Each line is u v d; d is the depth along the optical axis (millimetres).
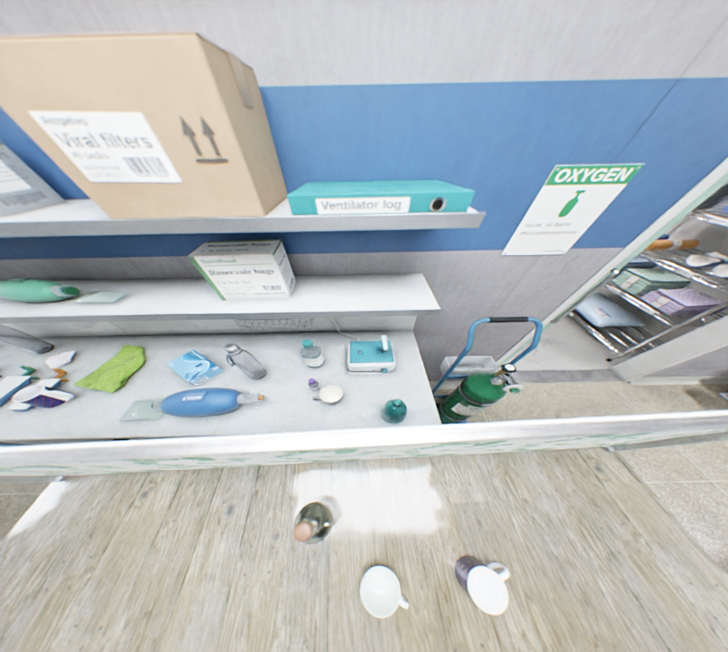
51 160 513
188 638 497
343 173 544
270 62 397
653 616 510
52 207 513
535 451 779
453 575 563
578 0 350
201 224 414
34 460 287
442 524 636
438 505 669
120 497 696
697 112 461
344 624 509
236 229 423
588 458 760
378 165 531
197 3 347
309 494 695
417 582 555
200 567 580
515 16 361
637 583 548
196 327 1070
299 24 365
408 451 577
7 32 367
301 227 422
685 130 485
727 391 1594
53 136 325
